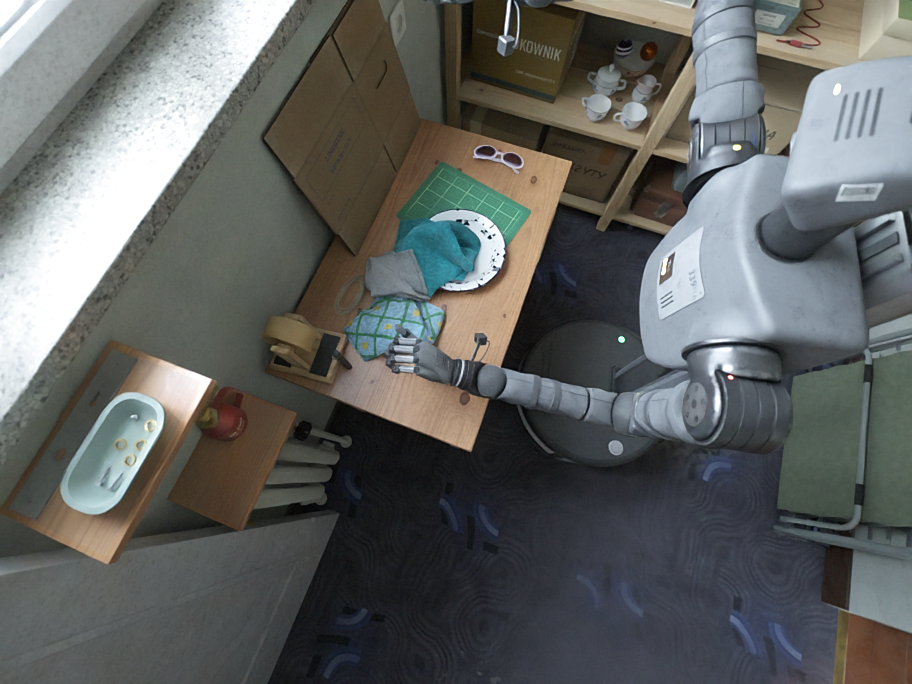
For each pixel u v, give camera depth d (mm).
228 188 726
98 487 540
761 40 1088
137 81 629
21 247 542
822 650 1443
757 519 1575
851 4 1126
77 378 579
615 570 1527
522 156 1190
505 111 1554
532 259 1088
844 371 1506
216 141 624
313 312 1048
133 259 560
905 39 994
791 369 613
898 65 404
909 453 1204
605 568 1529
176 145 591
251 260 851
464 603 1500
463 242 1075
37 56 540
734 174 630
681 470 1632
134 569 672
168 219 632
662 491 1609
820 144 409
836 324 521
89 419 567
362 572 1535
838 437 1429
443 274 1048
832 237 500
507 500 1606
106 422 546
